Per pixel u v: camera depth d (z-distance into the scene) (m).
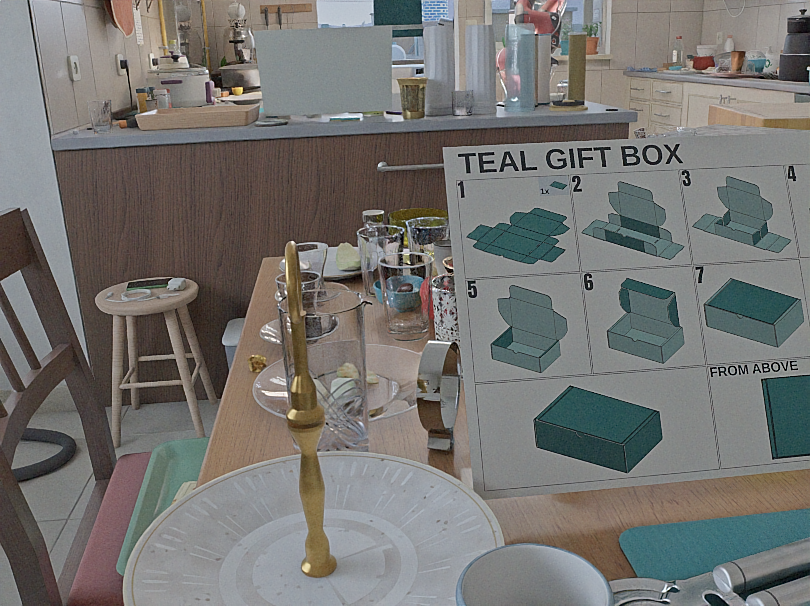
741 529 0.588
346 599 0.498
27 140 2.275
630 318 0.649
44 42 2.257
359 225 2.459
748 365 0.649
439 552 0.533
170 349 2.528
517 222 0.656
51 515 1.963
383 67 2.412
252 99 3.253
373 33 2.325
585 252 0.656
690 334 0.650
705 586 0.511
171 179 2.355
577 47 2.621
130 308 2.152
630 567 0.556
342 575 0.522
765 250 0.668
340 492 0.610
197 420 2.298
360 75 2.424
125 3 2.982
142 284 2.327
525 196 0.660
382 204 2.445
